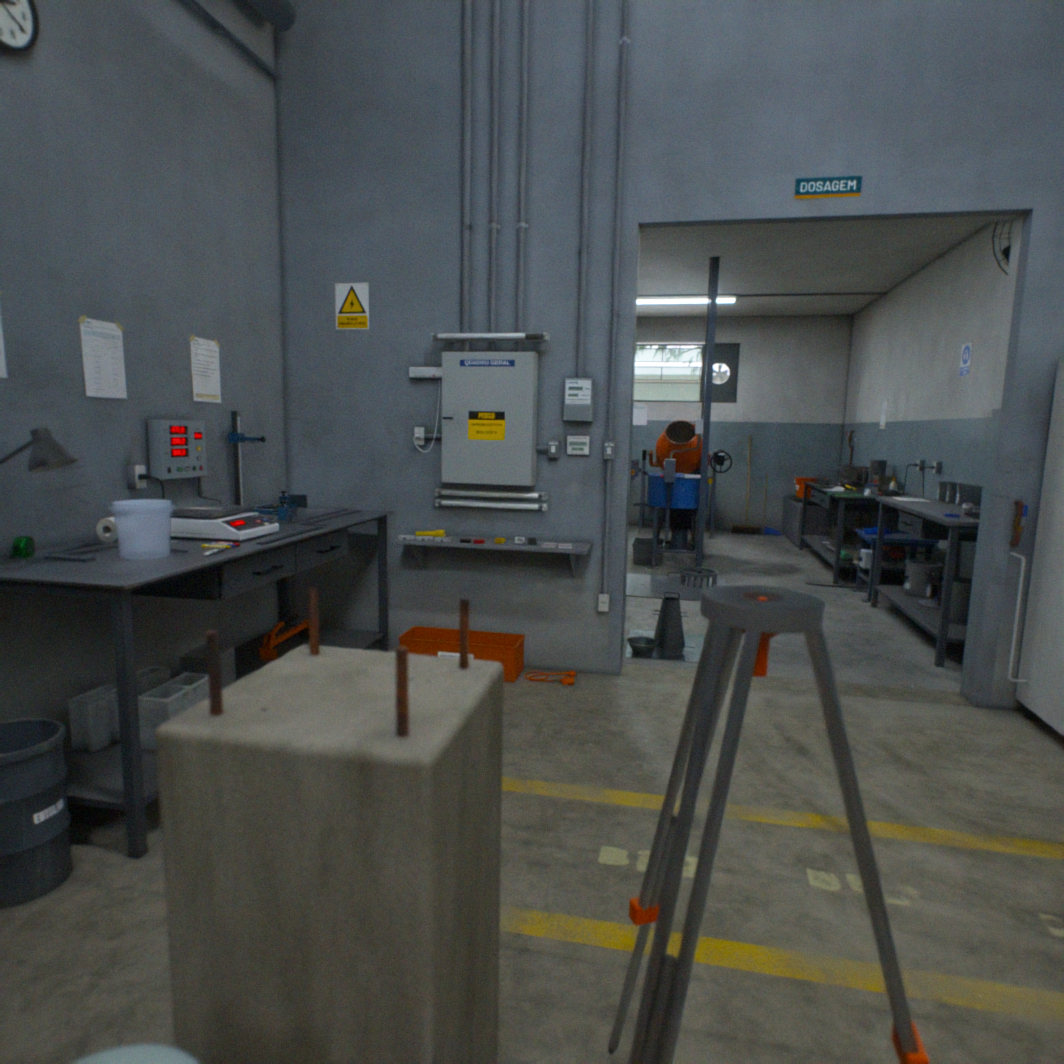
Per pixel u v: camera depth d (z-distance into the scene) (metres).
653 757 2.991
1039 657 3.328
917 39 3.266
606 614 3.946
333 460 4.145
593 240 3.679
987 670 3.589
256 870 0.722
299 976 0.730
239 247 3.658
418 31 3.707
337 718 0.753
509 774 2.819
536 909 2.032
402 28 3.721
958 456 5.560
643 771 2.867
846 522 8.413
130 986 1.726
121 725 2.166
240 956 0.741
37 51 2.487
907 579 5.358
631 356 3.722
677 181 3.558
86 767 2.432
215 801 0.720
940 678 4.041
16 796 1.965
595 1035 1.614
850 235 5.583
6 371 2.433
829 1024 1.657
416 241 3.865
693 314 9.517
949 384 5.824
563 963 1.829
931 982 1.790
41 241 2.540
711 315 6.425
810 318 9.388
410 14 3.703
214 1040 0.764
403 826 0.680
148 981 1.742
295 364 4.108
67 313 2.661
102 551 2.597
